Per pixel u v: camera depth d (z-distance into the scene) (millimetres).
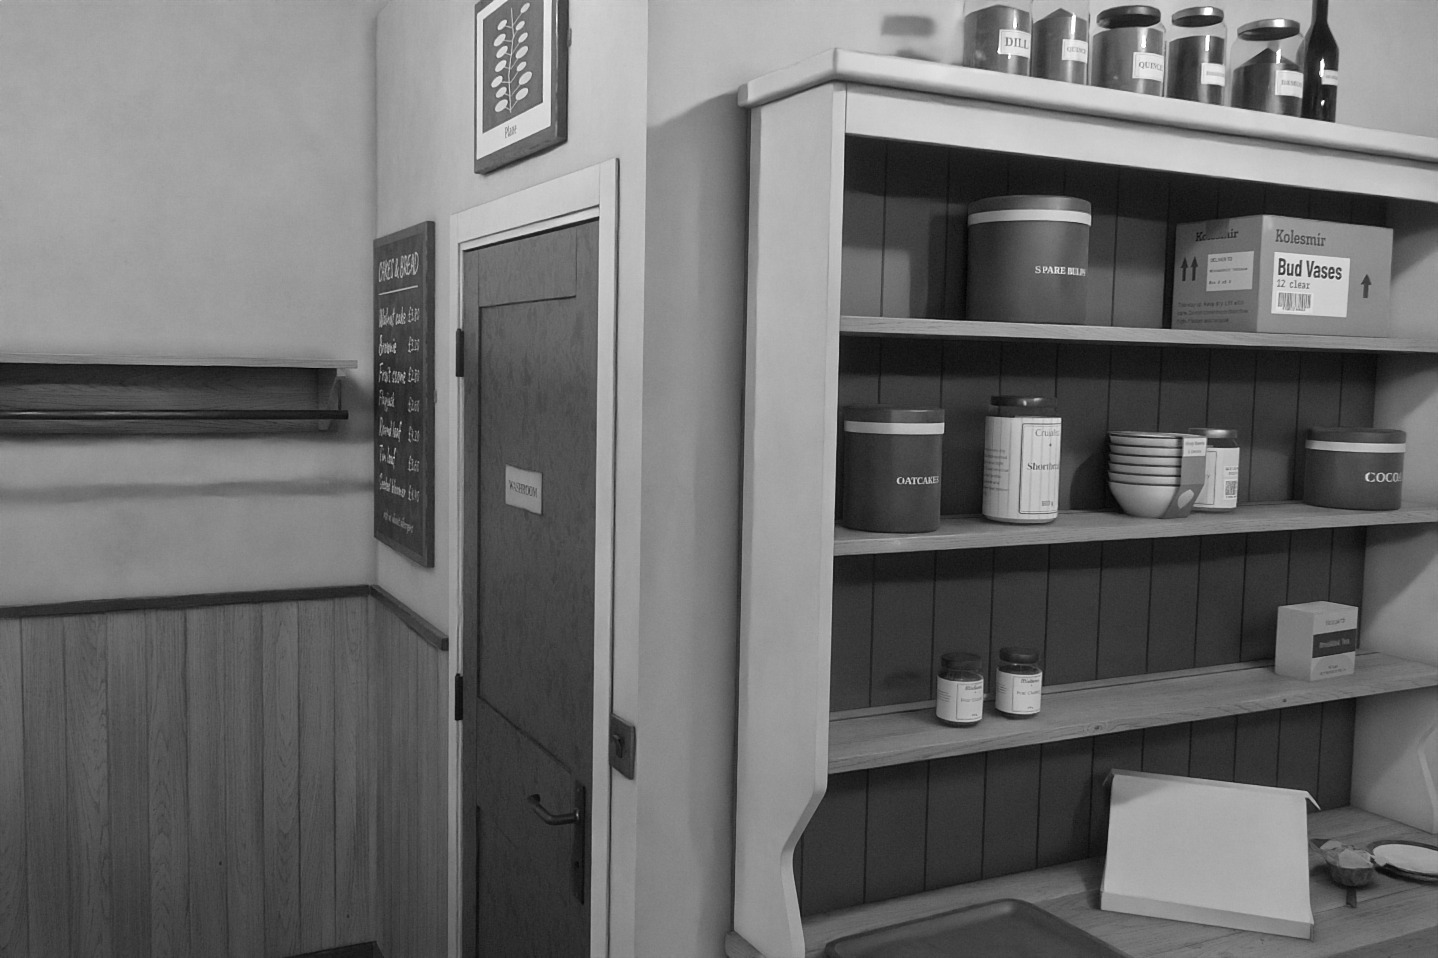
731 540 2067
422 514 3109
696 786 2075
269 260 3488
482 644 2794
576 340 2229
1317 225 2274
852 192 2079
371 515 3668
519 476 2535
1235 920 2129
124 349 3346
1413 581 2624
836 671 2141
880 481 1948
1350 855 2269
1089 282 2319
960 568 2241
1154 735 2486
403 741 3399
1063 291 2021
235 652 3525
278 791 3607
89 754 3380
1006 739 2030
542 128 2288
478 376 2760
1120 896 2185
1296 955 2042
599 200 2096
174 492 3428
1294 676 2446
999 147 1911
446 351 2973
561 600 2343
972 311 2083
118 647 3391
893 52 2129
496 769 2698
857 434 1968
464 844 2927
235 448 3488
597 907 2165
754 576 2004
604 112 2089
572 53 2213
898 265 2131
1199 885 2169
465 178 2806
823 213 1803
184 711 3478
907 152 2121
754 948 2027
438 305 3027
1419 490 2608
